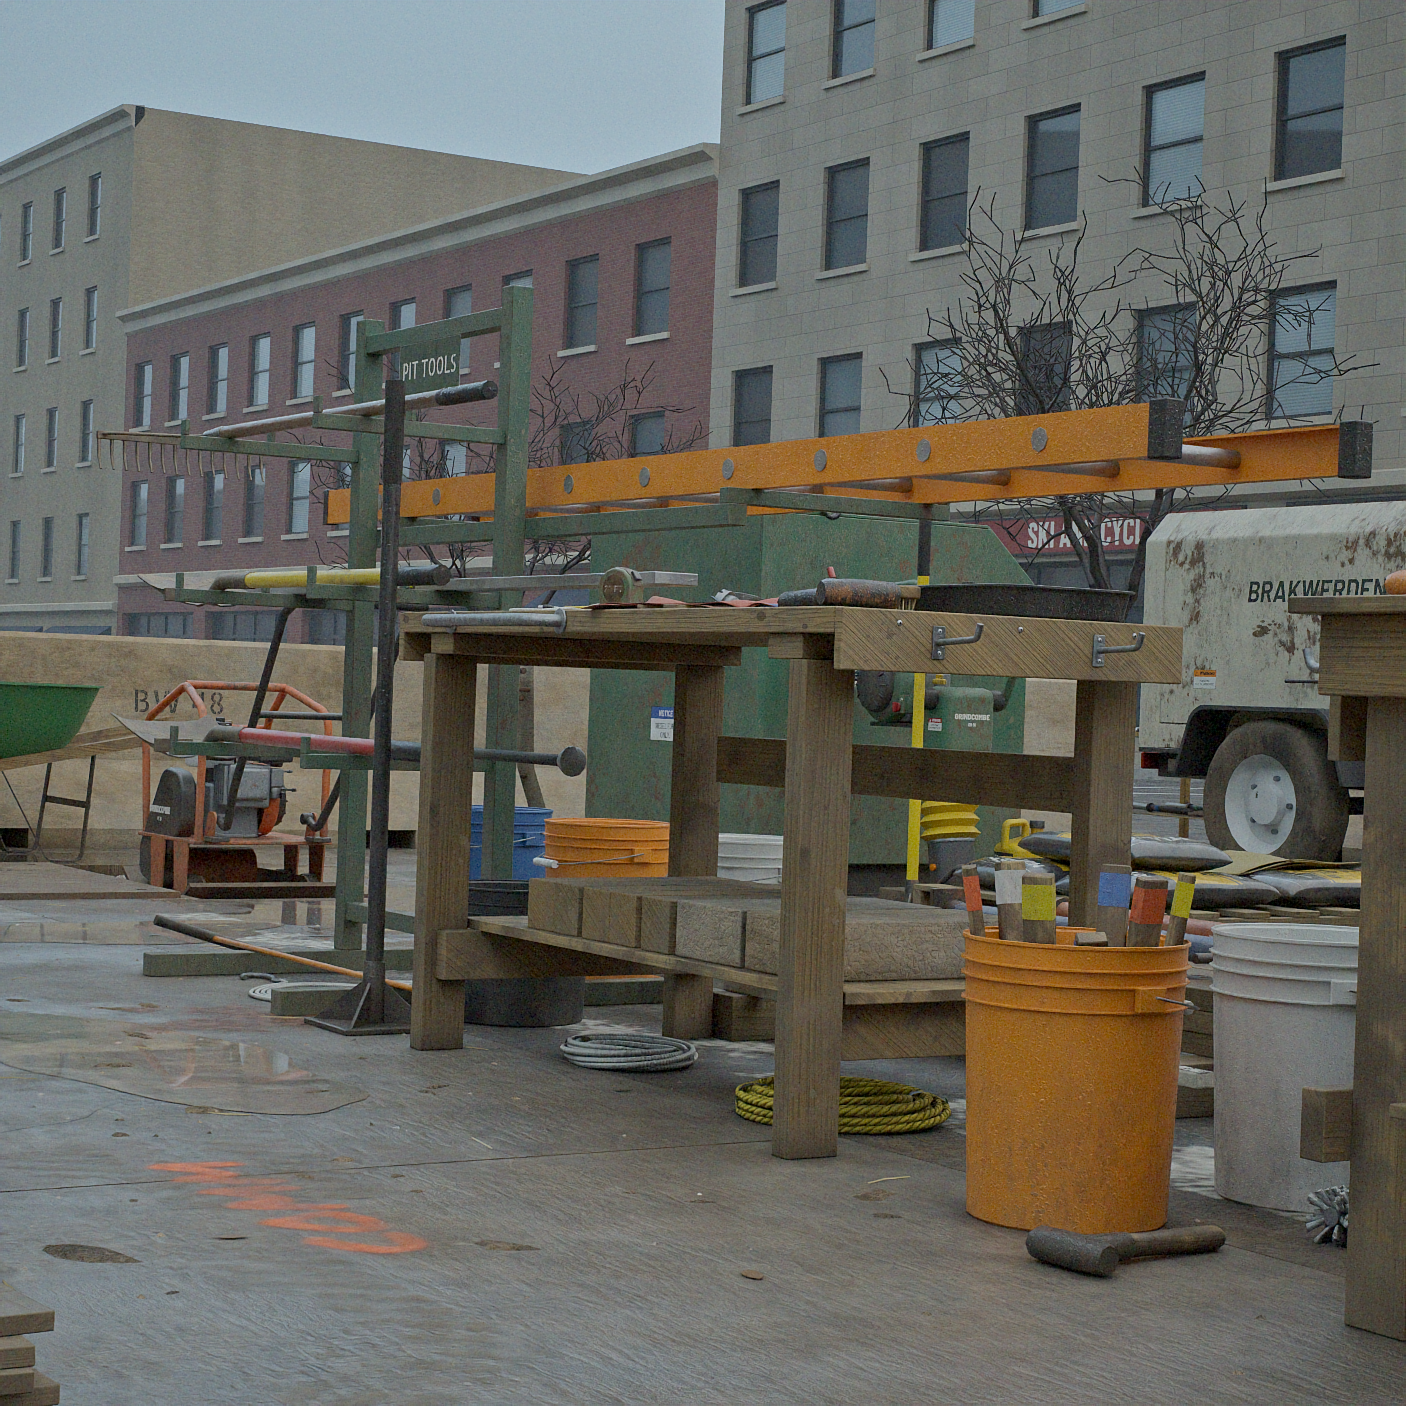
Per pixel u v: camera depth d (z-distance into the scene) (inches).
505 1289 118.30
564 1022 211.31
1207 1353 111.28
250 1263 121.65
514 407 220.78
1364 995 117.00
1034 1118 135.22
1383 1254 115.63
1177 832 590.31
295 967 242.36
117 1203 134.26
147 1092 169.89
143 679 415.60
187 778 335.42
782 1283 121.58
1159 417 158.87
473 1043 199.24
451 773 194.96
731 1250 128.39
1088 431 164.66
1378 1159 116.04
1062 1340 112.62
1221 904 296.23
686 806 205.52
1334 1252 133.27
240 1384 100.78
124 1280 117.31
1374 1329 115.94
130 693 414.35
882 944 162.93
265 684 315.60
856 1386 103.83
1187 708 426.01
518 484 221.13
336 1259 122.98
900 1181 148.52
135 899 314.98
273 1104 166.97
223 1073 179.22
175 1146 151.09
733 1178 147.54
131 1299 113.80
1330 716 119.15
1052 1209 135.04
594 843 238.32
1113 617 163.55
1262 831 404.53
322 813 333.09
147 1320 110.21
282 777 337.69
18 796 400.59
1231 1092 145.99
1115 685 165.92
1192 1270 127.72
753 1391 102.51
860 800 361.40
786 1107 154.19
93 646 411.72
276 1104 167.01
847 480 186.20
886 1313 116.39
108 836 404.74
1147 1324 116.14
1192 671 425.28
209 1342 106.95
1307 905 304.67
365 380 244.67
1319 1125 116.83
